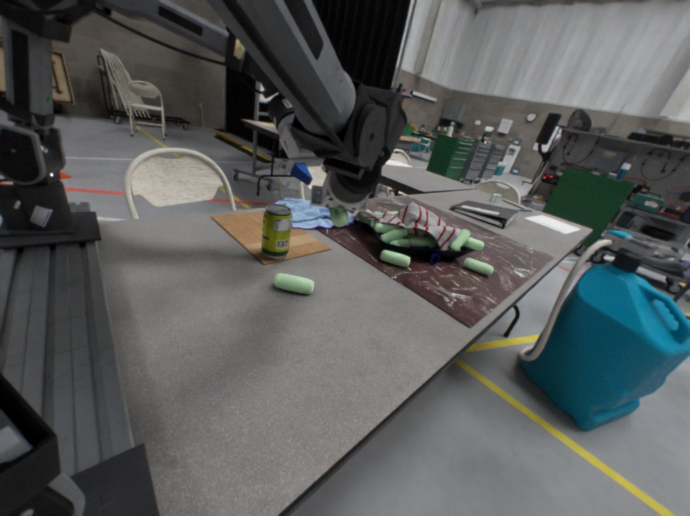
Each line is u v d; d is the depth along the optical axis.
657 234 4.318
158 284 0.545
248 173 3.602
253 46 0.180
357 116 0.255
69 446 0.265
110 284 0.519
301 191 1.709
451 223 1.256
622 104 9.144
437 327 0.597
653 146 4.420
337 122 0.242
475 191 2.082
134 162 1.103
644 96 8.757
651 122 8.697
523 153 11.157
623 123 9.112
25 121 0.457
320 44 0.186
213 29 0.465
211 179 1.377
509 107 11.167
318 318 0.549
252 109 5.849
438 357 0.521
